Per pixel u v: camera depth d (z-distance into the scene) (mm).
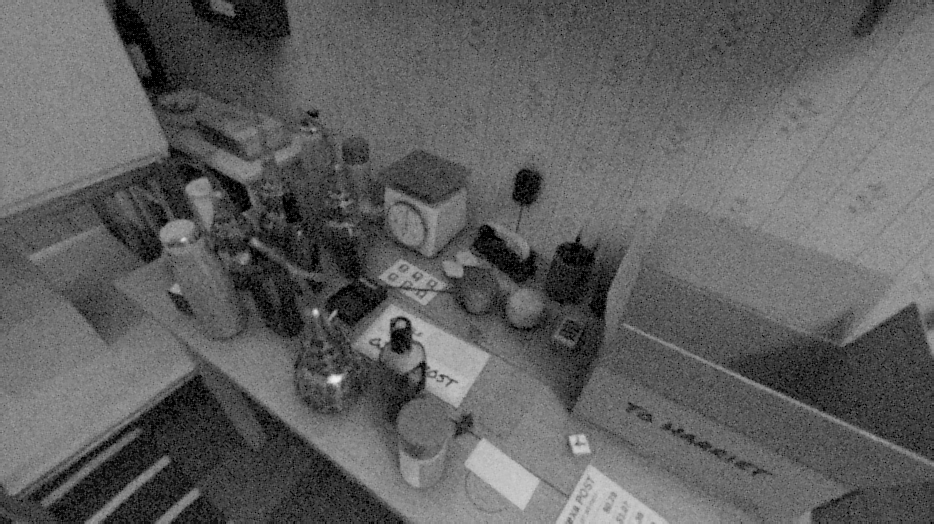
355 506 1235
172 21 1264
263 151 789
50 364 1187
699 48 594
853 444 401
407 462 519
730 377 424
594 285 889
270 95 1203
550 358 745
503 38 740
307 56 1033
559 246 816
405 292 833
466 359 729
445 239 923
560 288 818
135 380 1227
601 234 856
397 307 803
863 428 489
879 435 464
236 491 1242
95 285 1476
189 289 634
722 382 438
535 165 843
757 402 432
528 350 755
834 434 404
